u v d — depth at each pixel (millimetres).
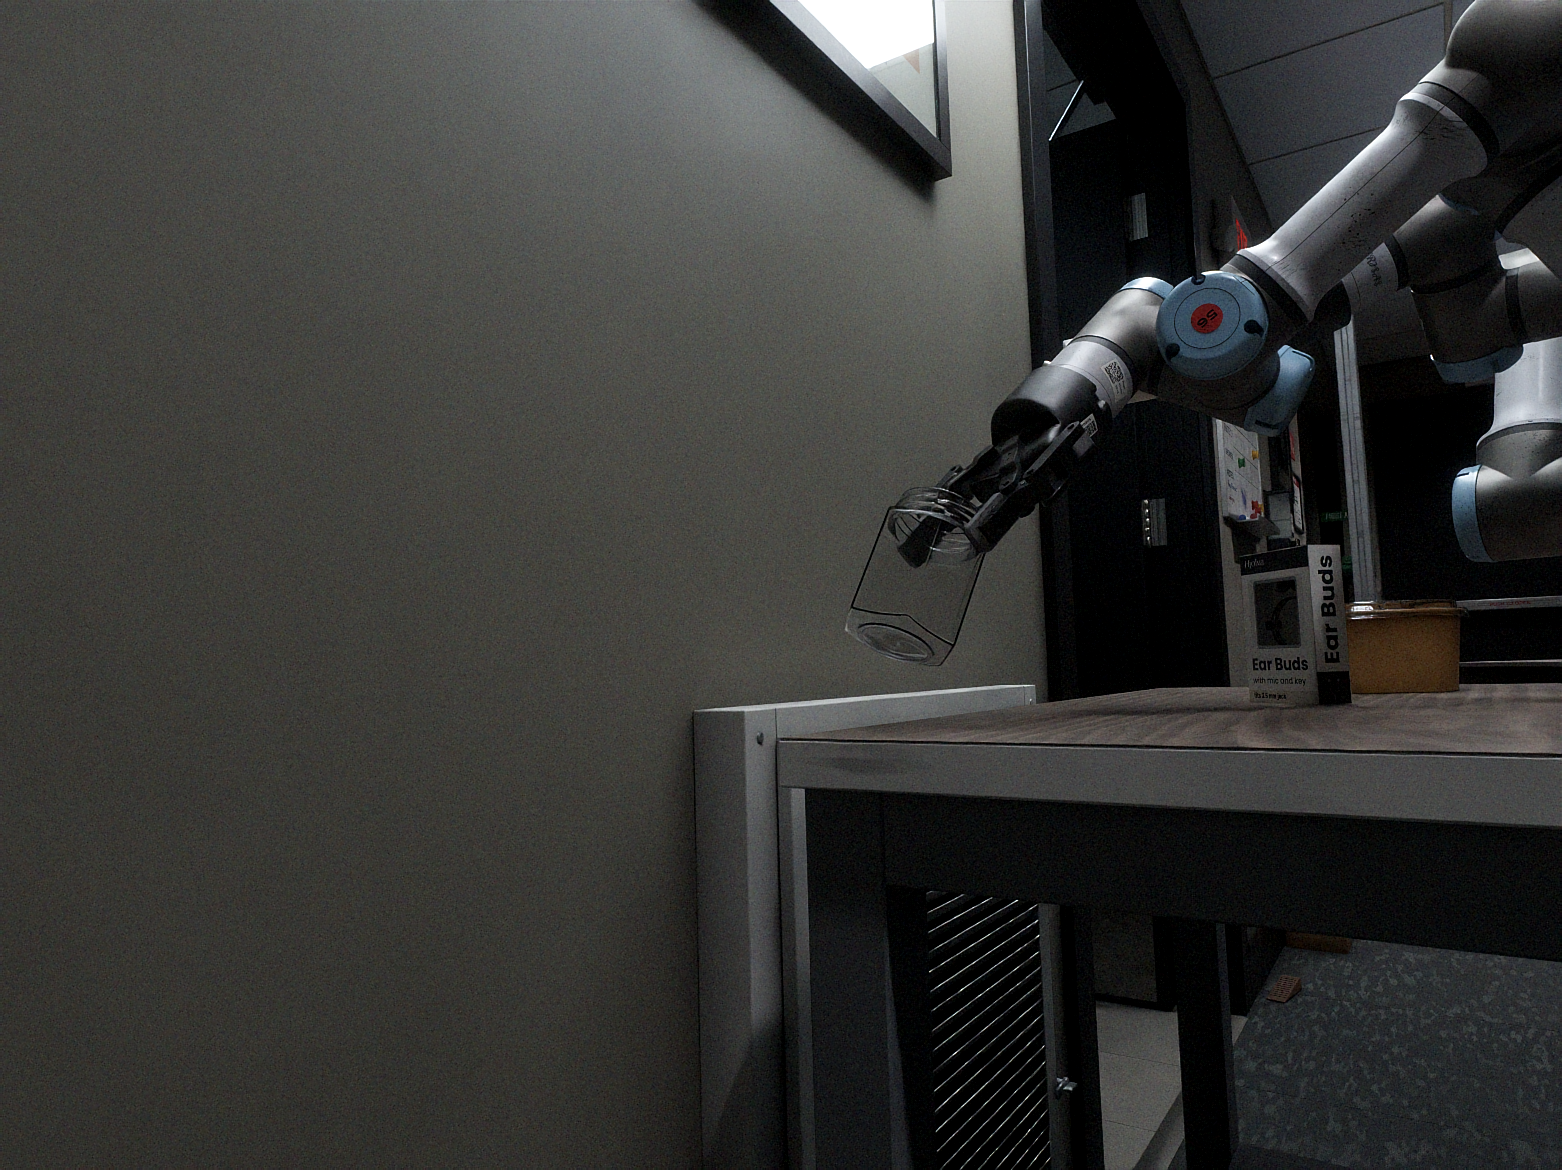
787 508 827
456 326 556
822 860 543
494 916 548
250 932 438
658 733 672
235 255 455
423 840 514
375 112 522
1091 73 2267
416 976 505
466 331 562
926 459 1062
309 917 461
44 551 384
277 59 479
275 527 461
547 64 631
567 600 611
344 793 480
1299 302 596
